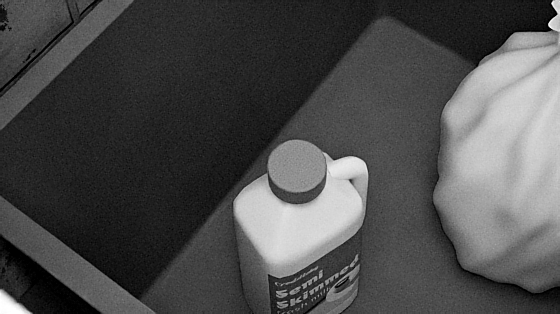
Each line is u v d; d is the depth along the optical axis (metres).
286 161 0.693
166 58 0.730
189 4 0.724
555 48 0.721
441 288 0.858
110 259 0.788
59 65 0.637
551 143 0.717
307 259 0.722
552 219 0.746
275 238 0.706
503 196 0.754
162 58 0.725
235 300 0.856
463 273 0.865
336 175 0.726
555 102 0.713
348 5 0.955
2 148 0.620
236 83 0.835
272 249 0.708
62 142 0.669
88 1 0.741
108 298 0.547
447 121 0.800
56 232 0.709
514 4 0.904
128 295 0.548
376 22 1.020
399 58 0.996
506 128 0.738
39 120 0.638
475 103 0.769
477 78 0.767
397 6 1.006
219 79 0.808
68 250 0.564
